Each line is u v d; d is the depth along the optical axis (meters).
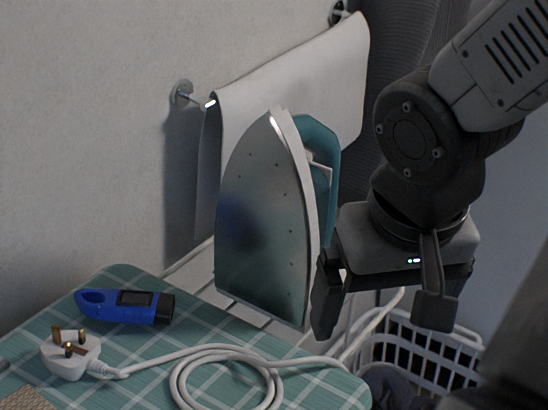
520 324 0.198
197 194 1.194
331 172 0.901
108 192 1.075
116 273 0.999
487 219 1.800
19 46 0.872
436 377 1.964
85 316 0.934
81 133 0.995
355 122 1.437
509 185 1.736
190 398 0.831
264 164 0.856
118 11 0.976
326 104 1.317
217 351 0.890
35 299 1.030
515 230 1.774
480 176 0.585
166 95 1.105
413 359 2.187
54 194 0.993
